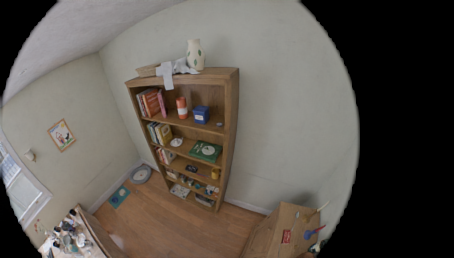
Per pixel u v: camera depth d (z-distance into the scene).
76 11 0.257
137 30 0.860
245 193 1.349
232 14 0.469
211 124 0.865
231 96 0.575
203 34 0.651
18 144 0.671
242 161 1.107
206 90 0.878
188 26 0.658
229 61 0.683
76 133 1.418
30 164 0.839
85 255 0.644
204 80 0.592
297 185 0.824
